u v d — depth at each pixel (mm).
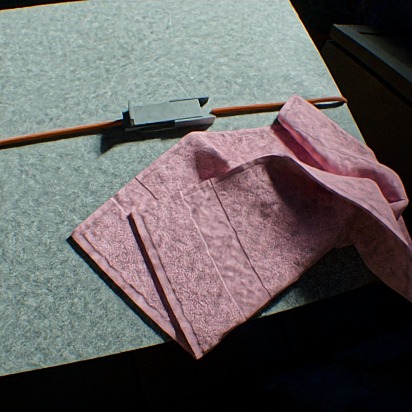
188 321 308
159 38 453
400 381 672
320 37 1560
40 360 281
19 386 964
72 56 420
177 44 453
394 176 379
